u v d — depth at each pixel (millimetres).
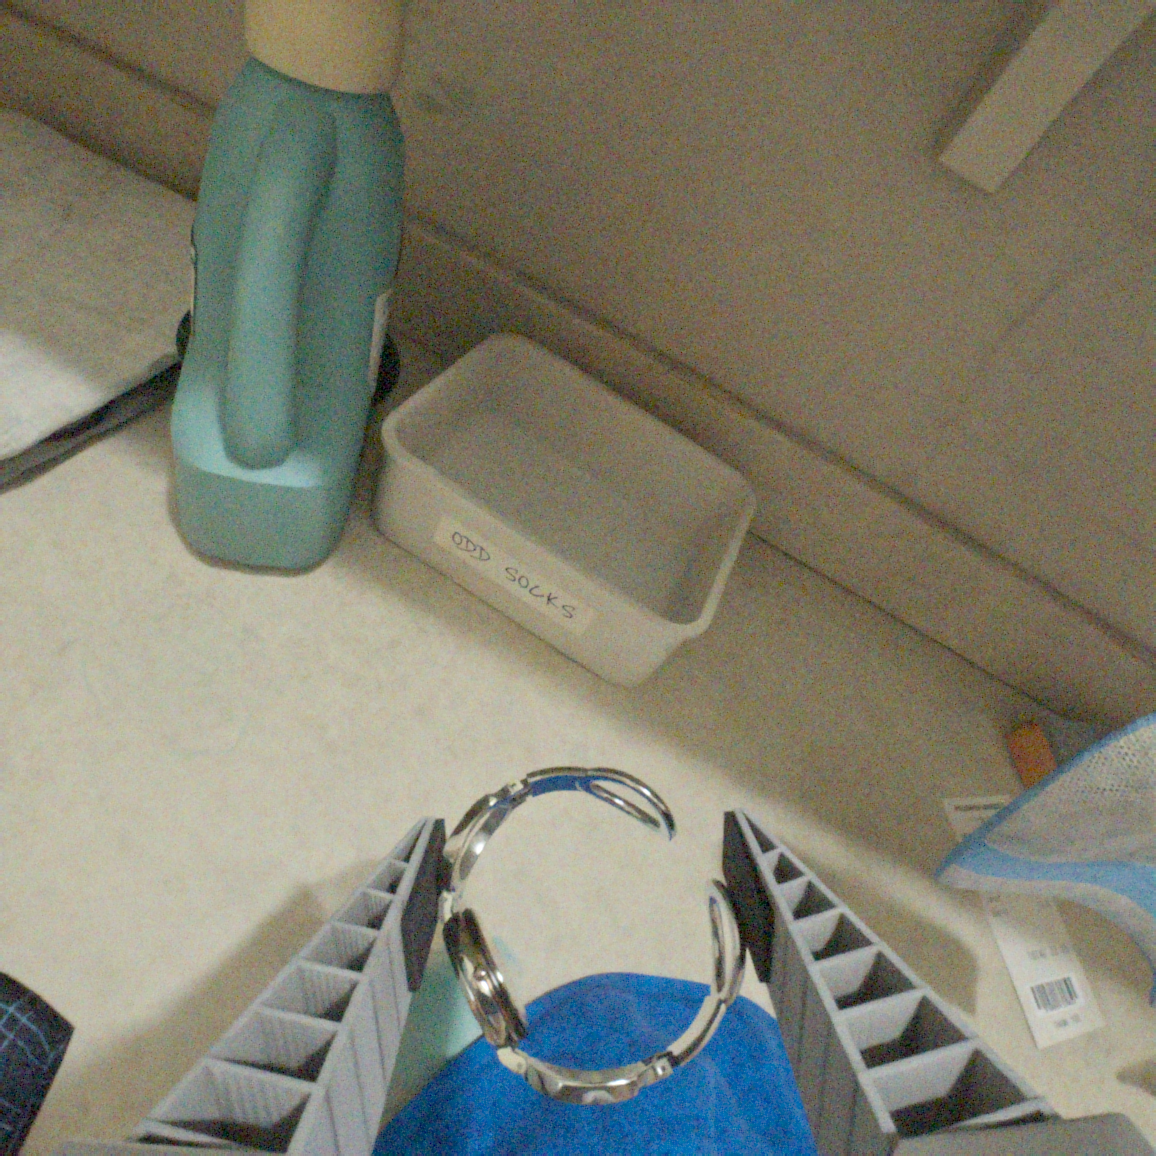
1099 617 495
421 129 432
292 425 289
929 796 440
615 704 393
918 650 529
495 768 343
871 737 453
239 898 267
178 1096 74
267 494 305
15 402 311
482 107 411
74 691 289
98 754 278
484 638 387
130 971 238
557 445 493
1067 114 314
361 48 235
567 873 324
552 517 462
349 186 260
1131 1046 376
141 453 375
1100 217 337
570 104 393
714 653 446
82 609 311
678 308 456
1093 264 352
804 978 95
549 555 343
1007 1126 68
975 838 221
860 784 424
